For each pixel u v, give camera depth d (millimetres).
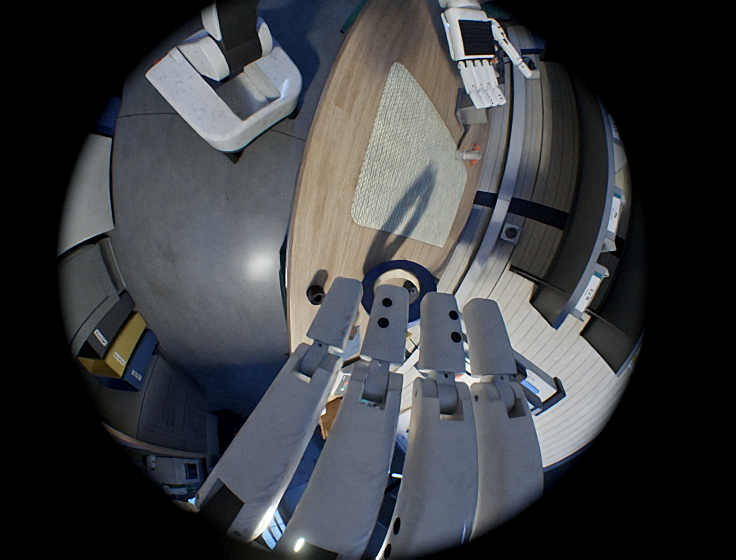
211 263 672
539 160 232
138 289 345
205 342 803
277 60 184
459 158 234
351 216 177
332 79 76
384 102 111
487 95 80
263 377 1452
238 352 1063
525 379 161
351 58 66
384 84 99
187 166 368
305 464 2211
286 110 371
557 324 133
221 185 536
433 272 475
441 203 289
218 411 1164
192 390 650
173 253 484
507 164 325
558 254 227
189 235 523
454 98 155
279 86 258
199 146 359
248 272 862
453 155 235
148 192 267
